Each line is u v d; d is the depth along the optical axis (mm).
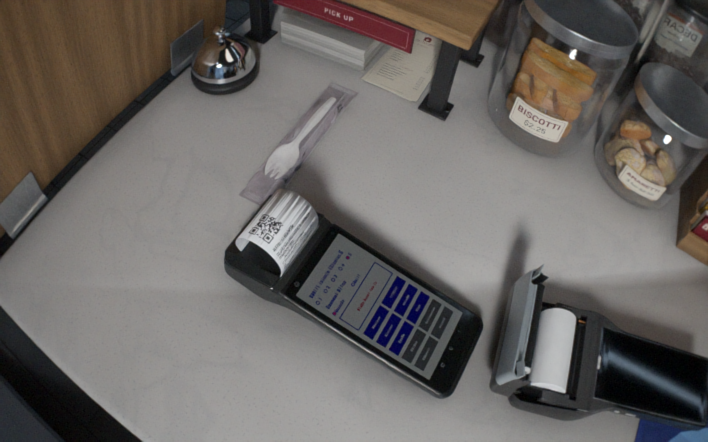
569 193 525
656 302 453
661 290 462
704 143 421
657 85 453
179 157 510
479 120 575
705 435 367
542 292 372
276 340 409
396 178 515
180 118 541
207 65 537
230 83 560
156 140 521
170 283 429
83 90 440
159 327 404
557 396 357
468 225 489
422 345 393
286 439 363
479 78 620
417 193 506
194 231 461
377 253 424
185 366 388
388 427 375
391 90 587
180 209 473
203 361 392
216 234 461
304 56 615
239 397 378
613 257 481
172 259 442
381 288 409
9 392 900
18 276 413
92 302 409
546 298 449
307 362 401
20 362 1163
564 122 500
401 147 539
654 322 440
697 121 429
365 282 409
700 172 497
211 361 393
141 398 367
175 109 549
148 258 440
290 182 502
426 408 385
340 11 518
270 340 409
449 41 479
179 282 430
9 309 394
